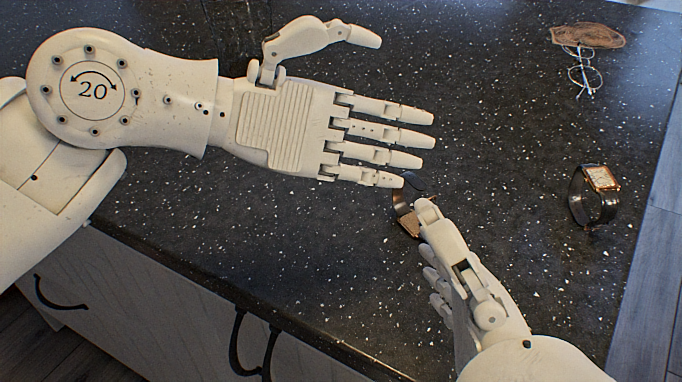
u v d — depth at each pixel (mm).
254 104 392
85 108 328
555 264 541
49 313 1401
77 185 351
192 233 592
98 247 765
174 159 686
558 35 872
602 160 650
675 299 1541
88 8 1020
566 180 628
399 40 884
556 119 713
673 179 1893
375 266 548
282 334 598
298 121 406
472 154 669
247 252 569
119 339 1125
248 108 392
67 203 363
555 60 818
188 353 888
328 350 505
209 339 767
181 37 923
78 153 356
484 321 290
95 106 330
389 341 486
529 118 717
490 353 263
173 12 994
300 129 408
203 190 642
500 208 600
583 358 259
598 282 523
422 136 449
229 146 399
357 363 488
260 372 716
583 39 860
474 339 299
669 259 1643
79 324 1272
